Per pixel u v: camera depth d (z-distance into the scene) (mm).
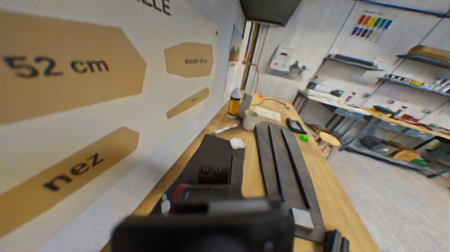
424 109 1649
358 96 1888
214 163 364
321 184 355
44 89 80
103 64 112
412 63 1432
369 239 237
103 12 99
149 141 213
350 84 1834
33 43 69
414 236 926
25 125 75
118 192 179
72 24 83
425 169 1685
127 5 115
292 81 2120
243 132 543
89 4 88
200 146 417
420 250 835
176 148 335
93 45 100
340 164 1682
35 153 83
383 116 1523
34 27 68
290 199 289
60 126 94
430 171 1657
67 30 82
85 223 138
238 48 695
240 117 669
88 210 139
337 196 325
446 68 1327
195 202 64
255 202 66
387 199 1246
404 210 1146
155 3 143
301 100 2261
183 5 189
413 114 1743
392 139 2074
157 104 207
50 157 92
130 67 141
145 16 137
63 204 108
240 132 539
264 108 864
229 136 499
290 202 282
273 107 921
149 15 141
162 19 161
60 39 80
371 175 1570
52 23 74
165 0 155
